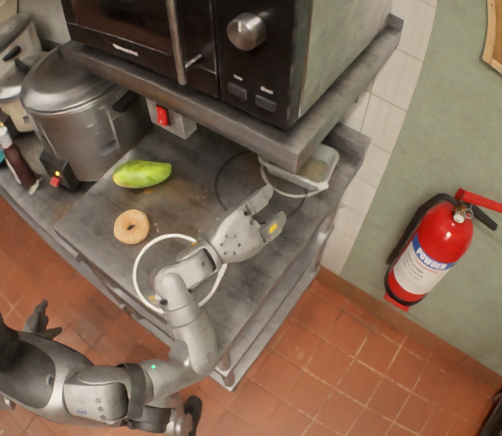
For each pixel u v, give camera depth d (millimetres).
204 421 1492
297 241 904
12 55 1280
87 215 951
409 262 1000
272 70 457
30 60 1240
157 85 606
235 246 672
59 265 1856
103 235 921
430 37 667
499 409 1222
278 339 1668
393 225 1192
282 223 753
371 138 996
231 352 1133
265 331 1484
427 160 923
